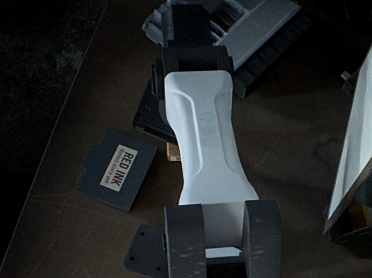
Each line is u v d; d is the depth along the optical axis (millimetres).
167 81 573
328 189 954
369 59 663
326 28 1035
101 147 886
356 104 671
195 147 519
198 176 496
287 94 986
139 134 921
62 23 1939
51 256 849
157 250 868
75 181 883
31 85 1862
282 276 904
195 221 464
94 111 917
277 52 955
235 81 931
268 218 476
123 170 882
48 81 1876
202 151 514
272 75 990
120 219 881
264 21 967
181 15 649
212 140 525
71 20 1947
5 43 1884
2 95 1836
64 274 846
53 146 891
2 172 1774
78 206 875
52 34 1922
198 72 581
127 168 884
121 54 951
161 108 743
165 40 676
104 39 953
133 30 966
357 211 943
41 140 1822
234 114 959
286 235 922
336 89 1005
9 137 1806
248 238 483
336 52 1025
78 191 880
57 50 1910
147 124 760
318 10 1042
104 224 875
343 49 1030
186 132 531
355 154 591
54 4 1952
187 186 490
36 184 871
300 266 913
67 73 1895
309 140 971
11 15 1914
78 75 928
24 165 1792
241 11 982
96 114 917
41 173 877
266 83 984
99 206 880
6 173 1775
